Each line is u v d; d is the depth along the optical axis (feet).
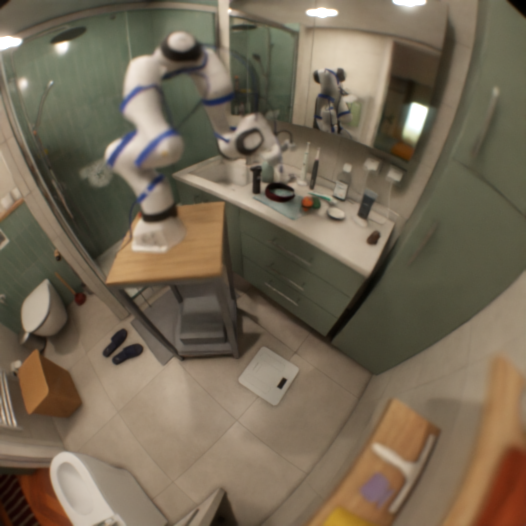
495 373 0.511
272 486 2.855
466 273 1.525
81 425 3.131
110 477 2.075
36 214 1.972
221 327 3.989
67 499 1.286
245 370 4.208
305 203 2.716
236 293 5.445
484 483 0.223
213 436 3.448
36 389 2.387
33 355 2.791
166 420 3.558
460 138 0.882
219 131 1.994
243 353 4.529
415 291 2.185
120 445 3.070
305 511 1.906
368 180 2.857
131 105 1.107
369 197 2.452
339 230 2.711
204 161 4.219
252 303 5.301
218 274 2.047
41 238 3.455
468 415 0.967
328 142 2.856
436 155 1.810
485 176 0.894
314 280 3.140
